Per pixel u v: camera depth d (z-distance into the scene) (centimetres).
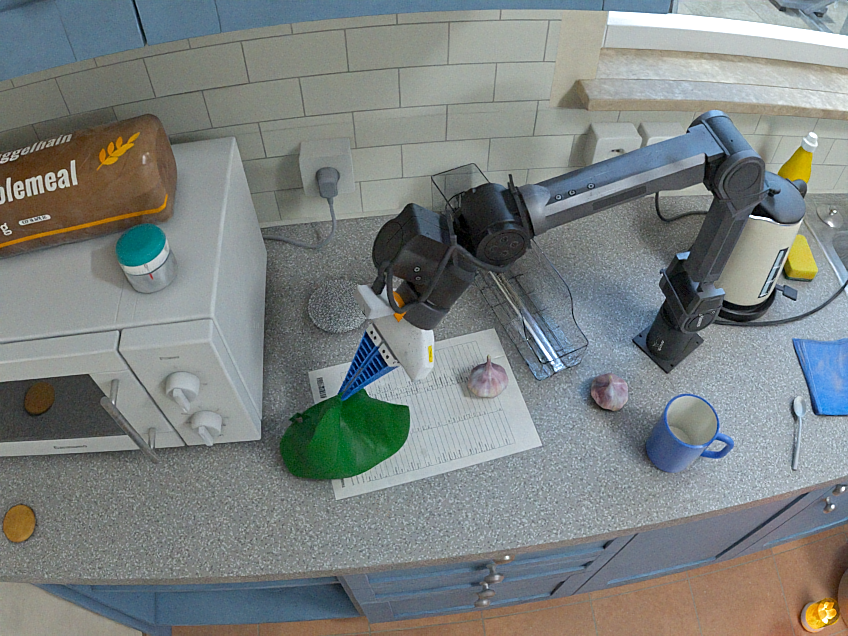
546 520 81.3
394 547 79.3
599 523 80.8
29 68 48.3
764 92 96.4
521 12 83.7
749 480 83.5
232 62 84.7
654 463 84.9
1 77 48.2
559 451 87.0
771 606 153.6
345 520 81.4
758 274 92.2
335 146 98.0
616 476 84.7
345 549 79.1
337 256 107.7
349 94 92.6
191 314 67.3
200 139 95.1
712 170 61.2
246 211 90.7
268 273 105.6
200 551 78.3
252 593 144.1
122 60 80.5
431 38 86.1
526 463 86.0
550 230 111.3
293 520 81.3
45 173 64.9
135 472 84.6
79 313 67.5
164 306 68.0
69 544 77.7
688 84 96.0
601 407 91.0
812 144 96.6
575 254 108.1
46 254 73.0
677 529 107.2
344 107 94.4
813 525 141.2
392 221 65.6
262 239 102.7
